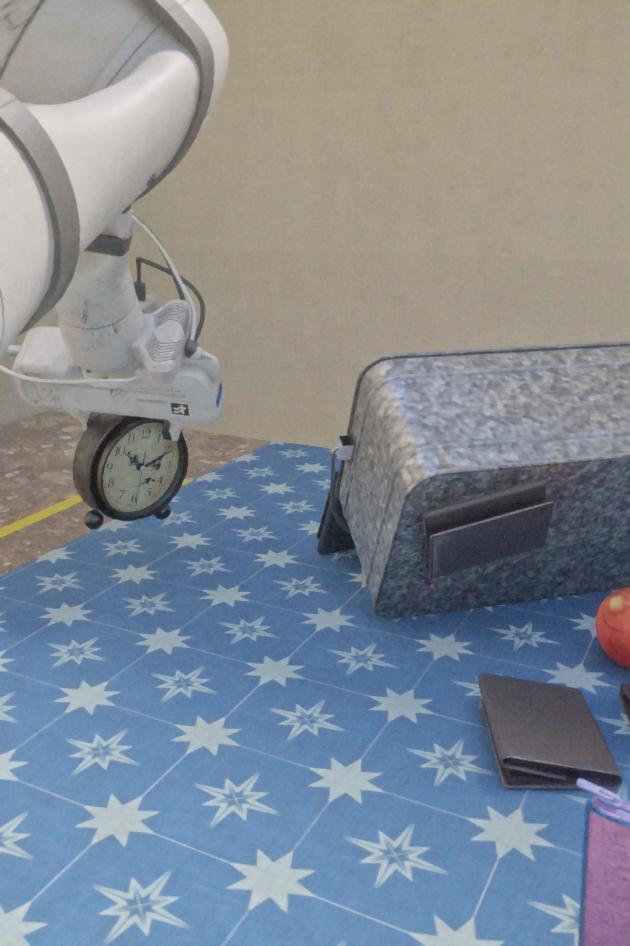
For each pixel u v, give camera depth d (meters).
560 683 0.727
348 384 1.632
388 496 0.744
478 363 0.796
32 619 0.840
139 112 0.302
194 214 1.682
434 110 1.415
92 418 0.904
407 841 0.553
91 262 0.703
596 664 0.756
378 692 0.716
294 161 1.554
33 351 0.818
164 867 0.533
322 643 0.793
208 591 0.896
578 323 1.406
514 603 0.867
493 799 0.590
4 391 1.572
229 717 0.683
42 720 0.680
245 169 1.604
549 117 1.338
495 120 1.376
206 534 1.043
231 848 0.548
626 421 0.764
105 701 0.705
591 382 0.797
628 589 0.733
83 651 0.781
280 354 1.682
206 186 1.652
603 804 0.407
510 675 0.740
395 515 0.734
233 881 0.522
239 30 1.532
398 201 1.486
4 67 0.338
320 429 1.688
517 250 1.417
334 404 1.658
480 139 1.395
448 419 0.737
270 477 1.247
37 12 0.324
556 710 0.657
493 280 1.450
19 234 0.238
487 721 0.670
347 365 1.621
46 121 0.258
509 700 0.658
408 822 0.569
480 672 0.744
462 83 1.383
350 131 1.490
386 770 0.620
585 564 0.844
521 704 0.656
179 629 0.819
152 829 0.564
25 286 0.246
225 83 1.573
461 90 1.387
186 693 0.716
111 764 0.628
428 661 0.762
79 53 0.330
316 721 0.677
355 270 1.559
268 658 0.768
